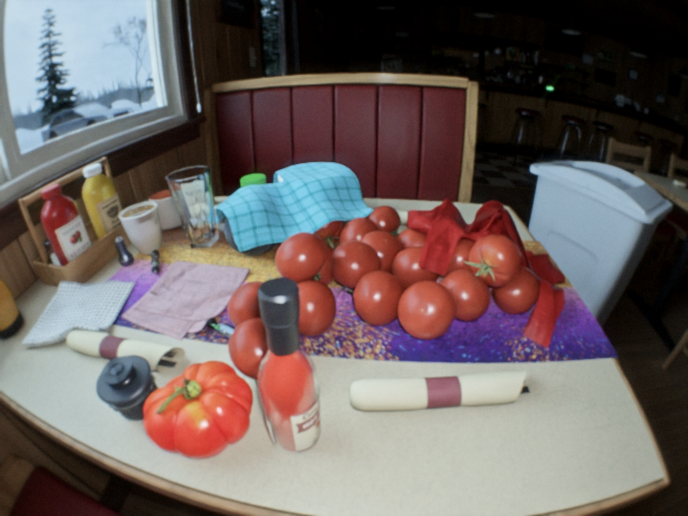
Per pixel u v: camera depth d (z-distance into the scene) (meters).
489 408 0.311
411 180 1.308
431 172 1.281
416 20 5.568
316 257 0.400
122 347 0.352
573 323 0.410
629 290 1.545
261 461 0.268
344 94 1.195
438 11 5.397
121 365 0.288
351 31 5.852
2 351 0.340
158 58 0.937
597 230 1.015
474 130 1.149
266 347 0.326
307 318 0.375
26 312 0.431
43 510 0.326
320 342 0.407
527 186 3.208
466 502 0.226
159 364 0.352
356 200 0.642
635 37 3.925
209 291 0.493
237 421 0.261
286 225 0.559
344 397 0.336
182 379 0.291
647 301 1.483
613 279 0.998
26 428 0.449
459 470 0.254
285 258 0.397
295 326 0.208
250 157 1.340
